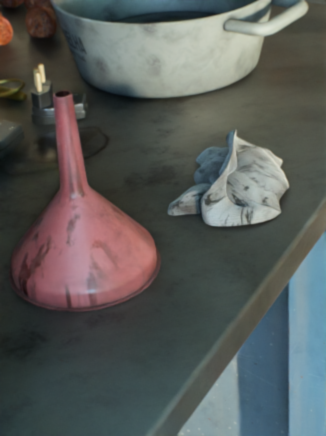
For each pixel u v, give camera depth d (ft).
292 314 3.461
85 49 3.431
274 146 3.135
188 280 2.568
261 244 2.686
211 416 4.193
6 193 2.986
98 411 2.181
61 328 2.432
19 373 2.300
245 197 2.825
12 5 4.302
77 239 2.481
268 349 3.870
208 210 2.774
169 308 2.475
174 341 2.368
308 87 3.480
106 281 2.478
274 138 3.179
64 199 2.498
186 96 3.469
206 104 3.408
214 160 2.957
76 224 2.485
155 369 2.288
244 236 2.722
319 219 2.825
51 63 3.781
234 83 3.537
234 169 2.868
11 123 3.242
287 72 3.593
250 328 2.510
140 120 3.335
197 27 3.270
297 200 2.861
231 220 2.754
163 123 3.307
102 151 3.170
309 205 2.836
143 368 2.293
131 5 3.921
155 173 3.034
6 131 3.196
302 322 3.459
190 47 3.318
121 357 2.329
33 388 2.254
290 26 3.960
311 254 3.302
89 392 2.234
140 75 3.393
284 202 2.856
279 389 3.948
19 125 3.227
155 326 2.419
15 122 3.379
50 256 2.490
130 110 3.402
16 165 3.123
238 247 2.680
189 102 3.428
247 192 2.826
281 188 2.869
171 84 3.411
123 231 2.540
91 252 2.481
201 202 2.788
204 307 2.471
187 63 3.360
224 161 2.875
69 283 2.469
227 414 4.146
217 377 2.380
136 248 2.547
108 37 3.319
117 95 3.508
